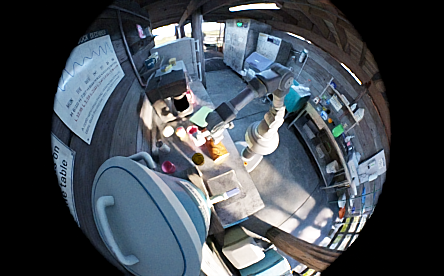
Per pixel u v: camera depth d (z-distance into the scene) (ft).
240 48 6.820
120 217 0.182
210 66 11.034
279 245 1.637
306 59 3.991
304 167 4.802
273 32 4.905
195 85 3.594
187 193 0.609
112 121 0.802
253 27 4.523
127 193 0.272
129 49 1.040
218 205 1.592
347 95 2.095
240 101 1.060
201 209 0.599
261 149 2.517
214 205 1.643
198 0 1.057
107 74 0.575
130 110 1.346
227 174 1.932
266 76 0.917
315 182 4.159
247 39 5.542
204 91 3.380
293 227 2.826
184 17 3.400
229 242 1.897
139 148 1.428
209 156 2.188
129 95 1.328
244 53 6.762
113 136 0.789
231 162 2.135
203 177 1.940
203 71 6.525
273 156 5.243
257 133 2.480
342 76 1.934
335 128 2.753
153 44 2.924
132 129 1.333
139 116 1.708
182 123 2.621
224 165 2.095
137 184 0.310
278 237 2.088
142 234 0.177
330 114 3.738
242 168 2.070
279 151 5.409
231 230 2.805
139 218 0.223
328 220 2.113
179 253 0.165
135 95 1.586
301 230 2.536
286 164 4.971
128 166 0.345
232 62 9.120
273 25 4.257
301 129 5.371
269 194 4.133
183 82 1.833
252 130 2.689
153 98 1.799
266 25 4.322
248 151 3.594
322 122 3.371
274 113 1.686
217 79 9.133
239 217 1.509
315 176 4.383
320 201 3.324
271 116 1.932
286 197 3.949
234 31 6.044
